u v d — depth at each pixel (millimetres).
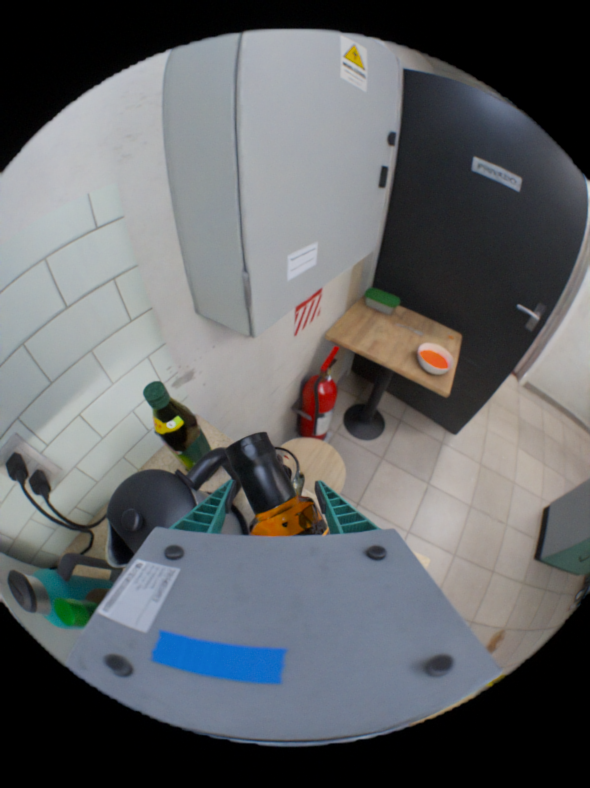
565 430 1540
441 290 1100
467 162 616
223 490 152
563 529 788
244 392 747
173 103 157
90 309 266
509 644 528
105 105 98
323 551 69
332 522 118
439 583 969
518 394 1816
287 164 246
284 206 289
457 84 283
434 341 1043
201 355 519
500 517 1162
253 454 156
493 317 978
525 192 520
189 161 223
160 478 260
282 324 748
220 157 203
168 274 357
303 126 220
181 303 409
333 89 196
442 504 1264
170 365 445
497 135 411
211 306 402
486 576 938
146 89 119
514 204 597
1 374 177
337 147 294
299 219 329
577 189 260
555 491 1194
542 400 1774
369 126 317
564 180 300
